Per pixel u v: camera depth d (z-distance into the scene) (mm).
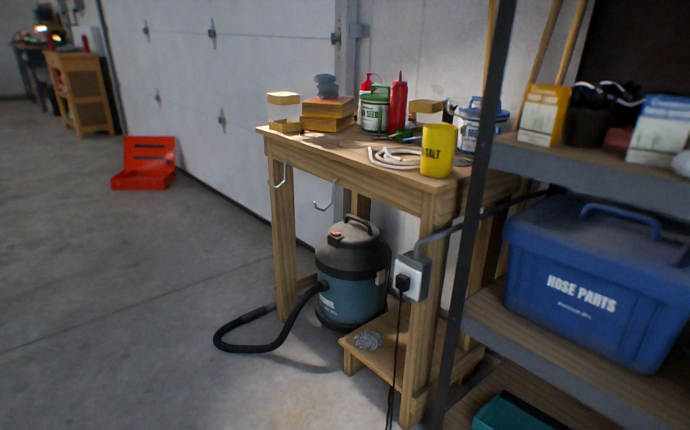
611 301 862
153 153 3509
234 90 2581
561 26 1176
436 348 1469
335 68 1838
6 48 6861
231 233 2633
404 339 1509
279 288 1752
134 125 4425
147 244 2477
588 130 811
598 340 914
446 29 1445
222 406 1424
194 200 3125
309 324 1832
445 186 961
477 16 1350
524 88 1300
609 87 981
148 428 1339
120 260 2301
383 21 1639
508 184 1173
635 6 994
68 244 2457
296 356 1650
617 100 891
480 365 1624
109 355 1634
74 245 2447
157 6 3111
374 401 1456
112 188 3276
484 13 1330
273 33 2113
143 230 2647
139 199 3122
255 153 2602
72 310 1887
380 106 1344
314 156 1306
